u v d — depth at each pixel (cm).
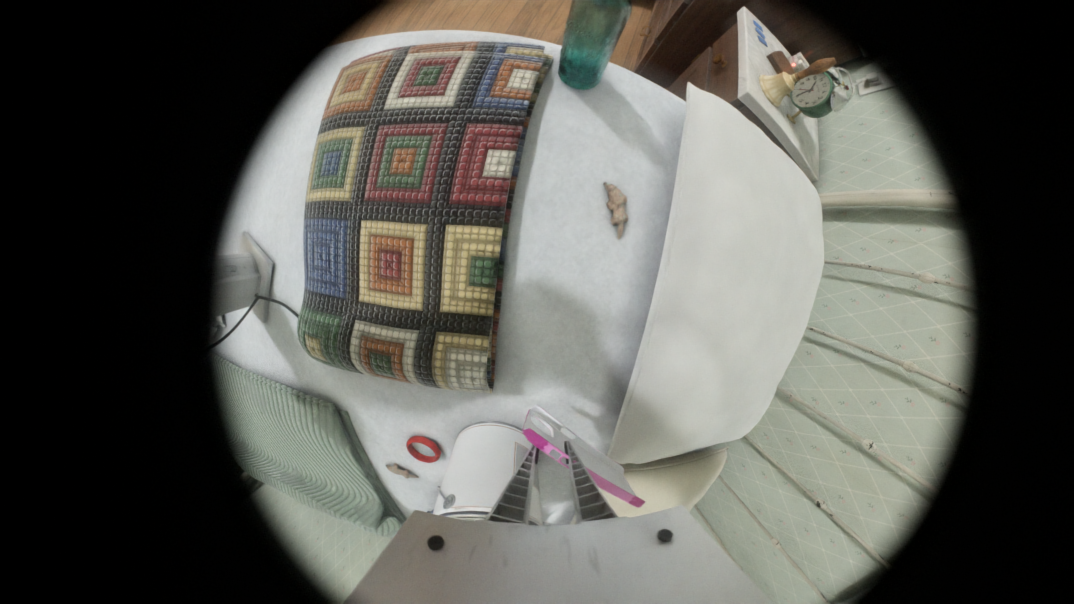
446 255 19.5
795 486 30.2
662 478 34.9
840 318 30.2
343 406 21.0
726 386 22.8
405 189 15.8
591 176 23.1
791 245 20.1
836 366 29.8
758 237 18.1
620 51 55.7
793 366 40.6
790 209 18.8
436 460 27.8
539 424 32.6
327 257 14.0
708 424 25.5
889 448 13.8
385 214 15.8
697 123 17.2
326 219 12.6
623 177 24.1
